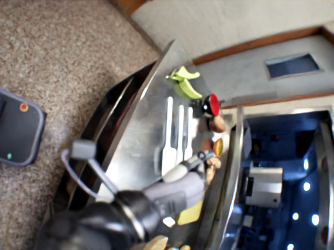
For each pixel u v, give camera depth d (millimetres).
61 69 871
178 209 141
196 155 187
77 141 109
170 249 373
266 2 743
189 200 147
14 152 454
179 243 436
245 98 945
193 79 601
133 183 324
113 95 1101
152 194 137
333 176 300
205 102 605
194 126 566
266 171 510
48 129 790
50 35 761
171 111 448
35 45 677
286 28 841
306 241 2116
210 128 689
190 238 498
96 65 1120
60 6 775
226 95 1093
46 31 728
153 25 1409
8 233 391
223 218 436
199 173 164
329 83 489
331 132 389
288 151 3407
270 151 3882
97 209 93
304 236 2400
